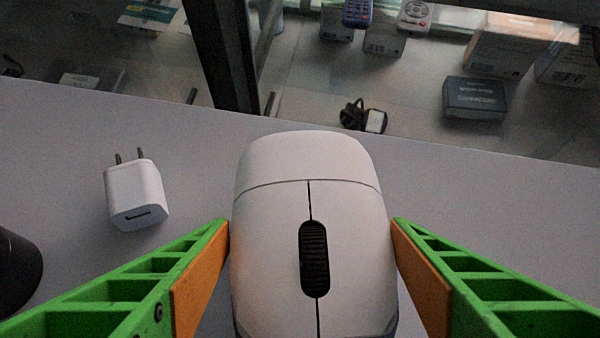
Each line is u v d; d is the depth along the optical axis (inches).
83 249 8.91
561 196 9.60
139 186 8.48
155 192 8.54
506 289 3.76
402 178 9.79
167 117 10.60
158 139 10.27
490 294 3.77
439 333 3.83
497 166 9.97
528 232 9.17
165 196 9.53
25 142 10.20
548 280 8.66
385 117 30.65
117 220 8.42
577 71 31.58
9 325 2.93
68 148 10.13
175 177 9.77
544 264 8.82
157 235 9.07
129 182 8.52
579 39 29.01
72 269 8.70
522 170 9.92
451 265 4.39
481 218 9.32
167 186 9.65
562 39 30.23
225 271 8.70
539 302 3.24
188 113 10.66
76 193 9.55
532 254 8.93
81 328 3.21
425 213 9.37
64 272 8.67
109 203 8.34
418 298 4.56
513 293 3.77
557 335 3.15
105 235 9.07
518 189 9.68
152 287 3.81
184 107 10.75
